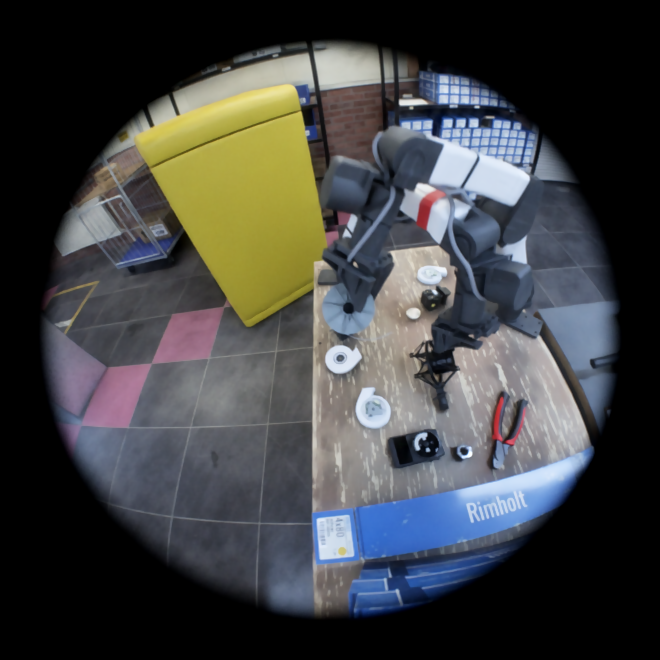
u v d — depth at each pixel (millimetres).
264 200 1394
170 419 1523
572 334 629
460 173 339
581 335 622
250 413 1482
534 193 358
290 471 1258
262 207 1411
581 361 578
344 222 2620
